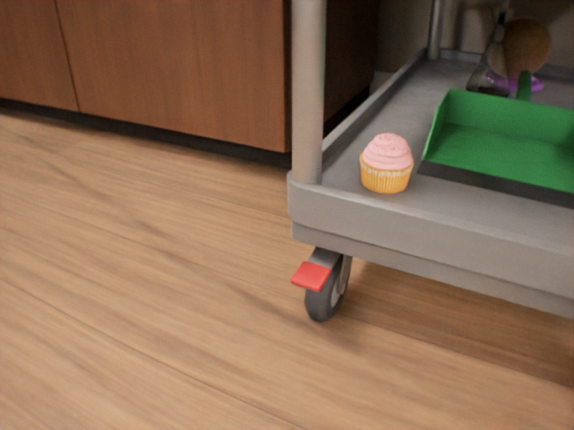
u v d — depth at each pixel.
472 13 1.079
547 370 0.524
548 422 0.465
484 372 0.527
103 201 0.870
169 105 0.939
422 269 0.476
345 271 0.578
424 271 0.476
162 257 0.723
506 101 0.633
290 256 0.725
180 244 0.752
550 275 0.400
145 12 0.847
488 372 0.527
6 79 1.166
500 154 0.592
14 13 1.021
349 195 0.469
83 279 0.676
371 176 0.509
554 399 0.489
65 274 0.686
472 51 1.125
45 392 0.504
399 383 0.519
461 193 0.515
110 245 0.750
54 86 1.084
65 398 0.498
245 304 0.634
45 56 1.045
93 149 1.077
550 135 0.626
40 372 0.528
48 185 0.928
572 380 0.510
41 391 0.505
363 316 0.613
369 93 1.310
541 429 0.458
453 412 0.483
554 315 0.602
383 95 0.759
